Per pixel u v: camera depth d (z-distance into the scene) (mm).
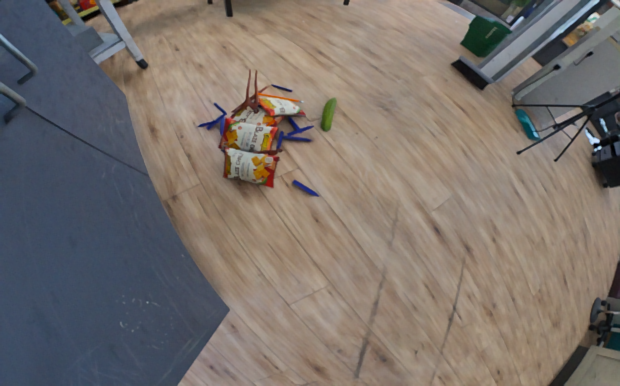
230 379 395
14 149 106
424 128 731
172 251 363
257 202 576
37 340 52
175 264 339
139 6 977
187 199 557
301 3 1046
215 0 1005
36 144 141
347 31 929
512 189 705
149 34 808
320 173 623
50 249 116
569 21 336
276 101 597
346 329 486
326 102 713
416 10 1305
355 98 736
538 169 781
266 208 574
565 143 951
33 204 117
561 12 321
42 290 84
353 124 693
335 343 469
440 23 1257
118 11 953
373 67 822
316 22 938
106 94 391
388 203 616
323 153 645
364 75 793
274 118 627
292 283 518
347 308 507
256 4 992
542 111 902
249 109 607
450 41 1111
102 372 75
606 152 841
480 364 449
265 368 422
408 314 513
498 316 522
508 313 527
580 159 943
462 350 472
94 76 342
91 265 157
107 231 217
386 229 590
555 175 799
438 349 474
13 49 73
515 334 495
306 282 522
